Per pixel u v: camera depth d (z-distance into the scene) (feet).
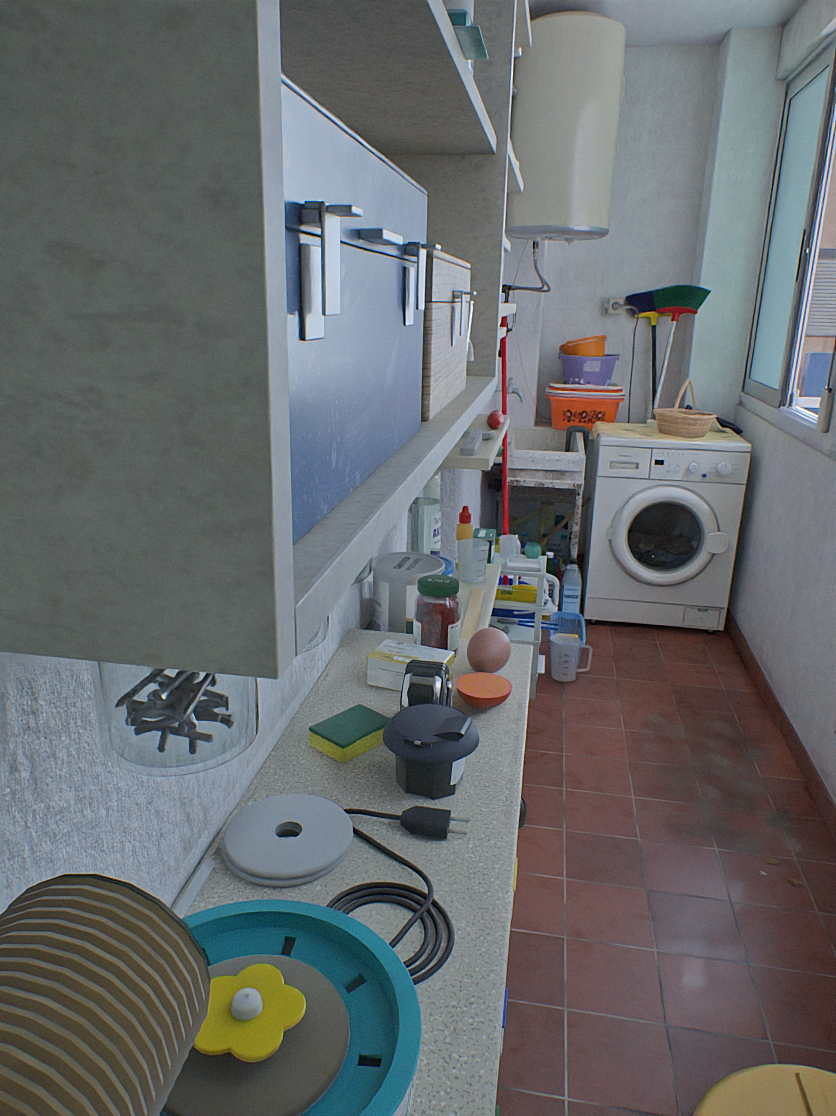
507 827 2.562
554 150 10.390
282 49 1.935
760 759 8.502
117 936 0.935
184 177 0.695
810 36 9.682
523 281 12.757
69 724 1.660
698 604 11.498
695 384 12.658
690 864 6.885
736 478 10.870
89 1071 0.809
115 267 0.729
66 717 1.647
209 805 2.431
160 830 2.114
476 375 3.536
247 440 0.756
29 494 0.815
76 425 0.783
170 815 2.167
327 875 2.332
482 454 3.873
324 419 1.161
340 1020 1.572
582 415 12.922
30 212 0.728
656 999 5.541
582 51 10.024
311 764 2.883
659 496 11.006
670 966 5.820
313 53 1.961
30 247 0.738
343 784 2.769
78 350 0.759
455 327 2.524
